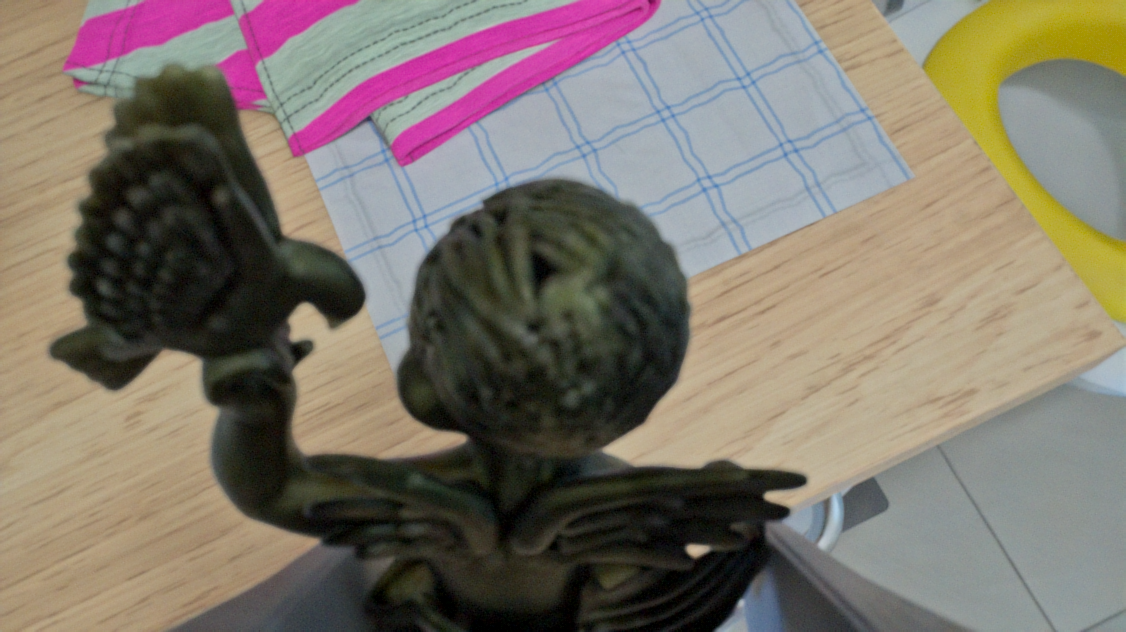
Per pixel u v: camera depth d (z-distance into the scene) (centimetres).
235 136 8.2
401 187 32.5
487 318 8.7
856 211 30.7
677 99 32.7
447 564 11.4
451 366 9.0
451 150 32.9
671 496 10.5
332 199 32.6
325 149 33.3
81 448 30.2
